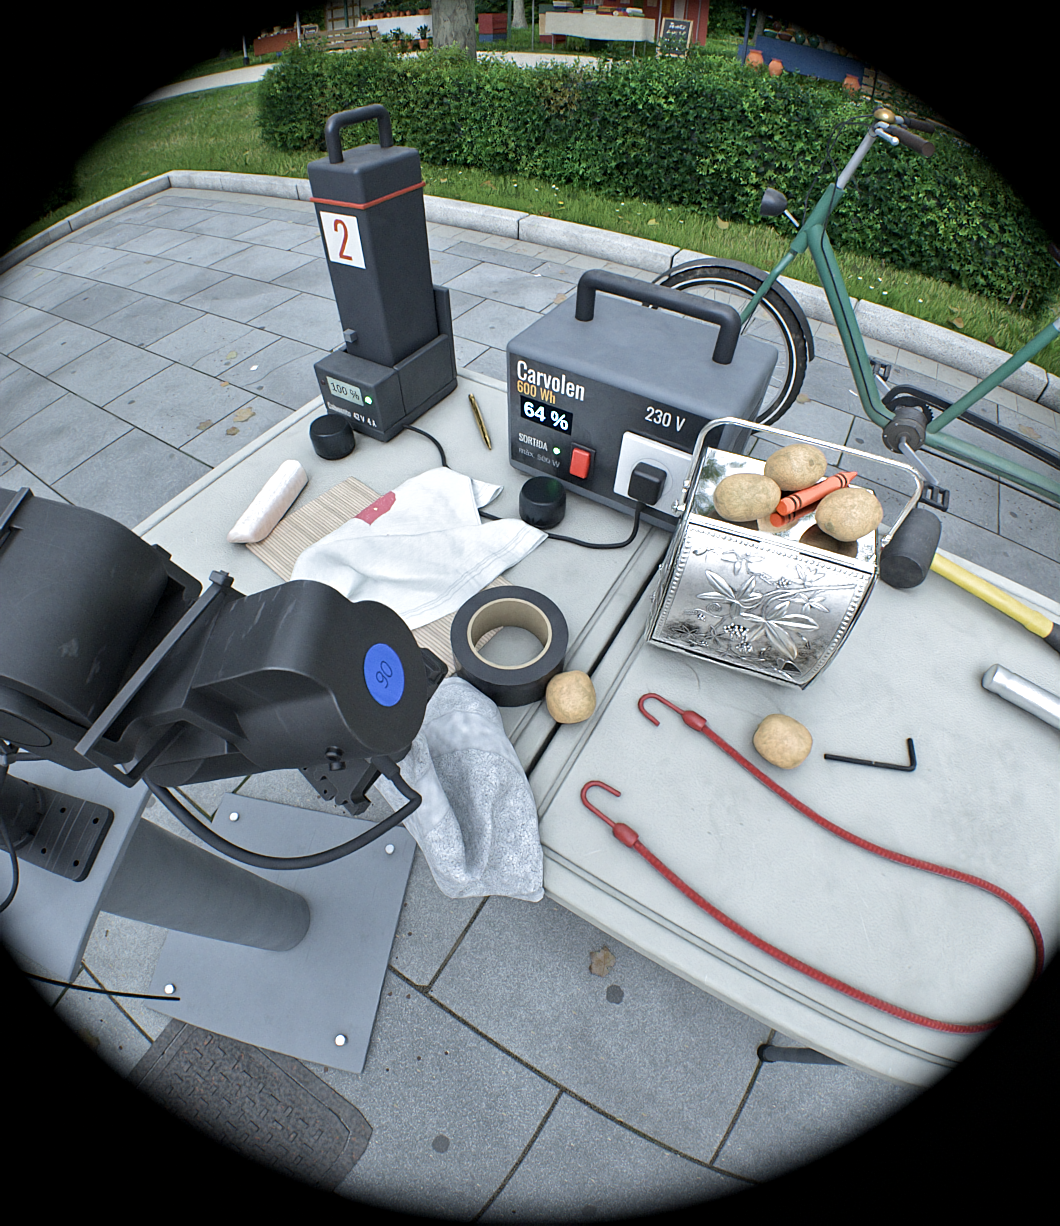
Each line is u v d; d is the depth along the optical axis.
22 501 0.165
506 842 0.448
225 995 0.931
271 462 0.757
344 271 0.655
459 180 3.564
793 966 0.394
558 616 0.542
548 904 1.067
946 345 2.373
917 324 2.428
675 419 0.551
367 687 0.188
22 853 0.420
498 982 0.979
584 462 0.644
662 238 2.990
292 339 2.425
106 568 0.173
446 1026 0.931
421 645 0.574
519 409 0.654
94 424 2.043
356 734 0.177
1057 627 0.568
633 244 2.874
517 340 0.597
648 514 0.660
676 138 2.966
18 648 0.143
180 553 0.652
